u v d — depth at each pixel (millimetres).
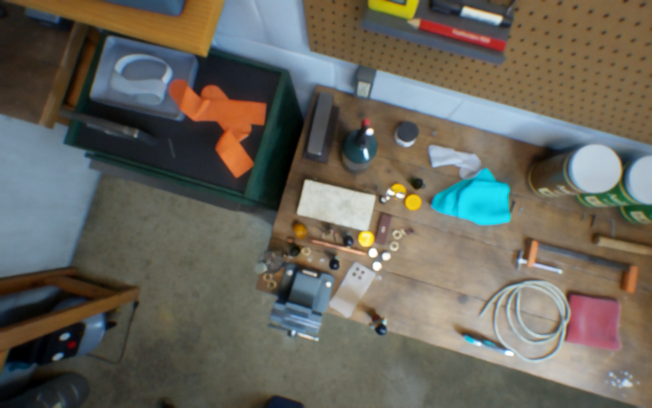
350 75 740
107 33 778
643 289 779
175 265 1696
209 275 1690
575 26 404
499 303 775
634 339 771
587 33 409
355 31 545
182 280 1690
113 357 1668
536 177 755
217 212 1712
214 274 1690
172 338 1670
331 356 1653
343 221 737
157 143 773
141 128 776
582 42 426
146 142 734
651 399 761
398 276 790
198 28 358
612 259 785
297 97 979
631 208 749
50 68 787
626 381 764
